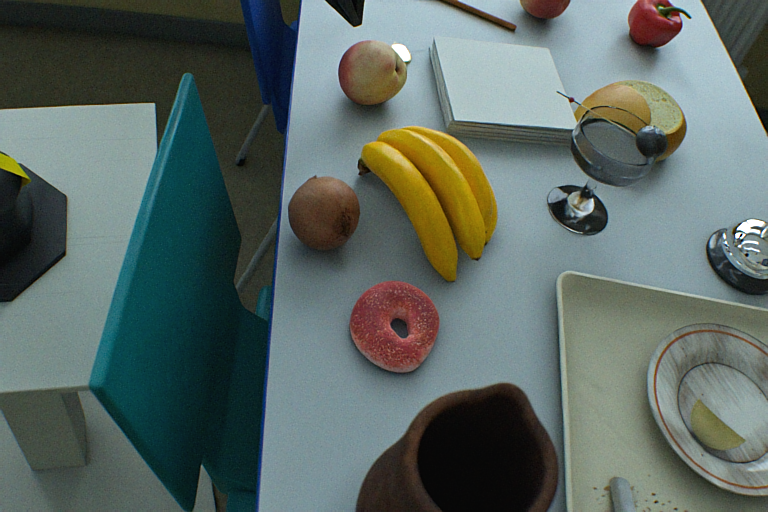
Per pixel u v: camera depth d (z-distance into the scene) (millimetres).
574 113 1004
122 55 2010
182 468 755
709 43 1225
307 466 658
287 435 672
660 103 994
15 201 798
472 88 970
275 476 647
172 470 725
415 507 483
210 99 1969
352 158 893
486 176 919
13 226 809
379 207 856
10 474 1283
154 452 678
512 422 543
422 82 1003
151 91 1946
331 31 1034
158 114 1901
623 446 728
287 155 876
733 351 807
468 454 612
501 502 605
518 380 754
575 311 818
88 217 902
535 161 953
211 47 2096
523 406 530
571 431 718
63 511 1266
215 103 1963
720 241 910
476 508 638
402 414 707
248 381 978
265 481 642
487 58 1016
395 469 512
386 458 553
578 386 761
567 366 758
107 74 1955
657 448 734
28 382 761
